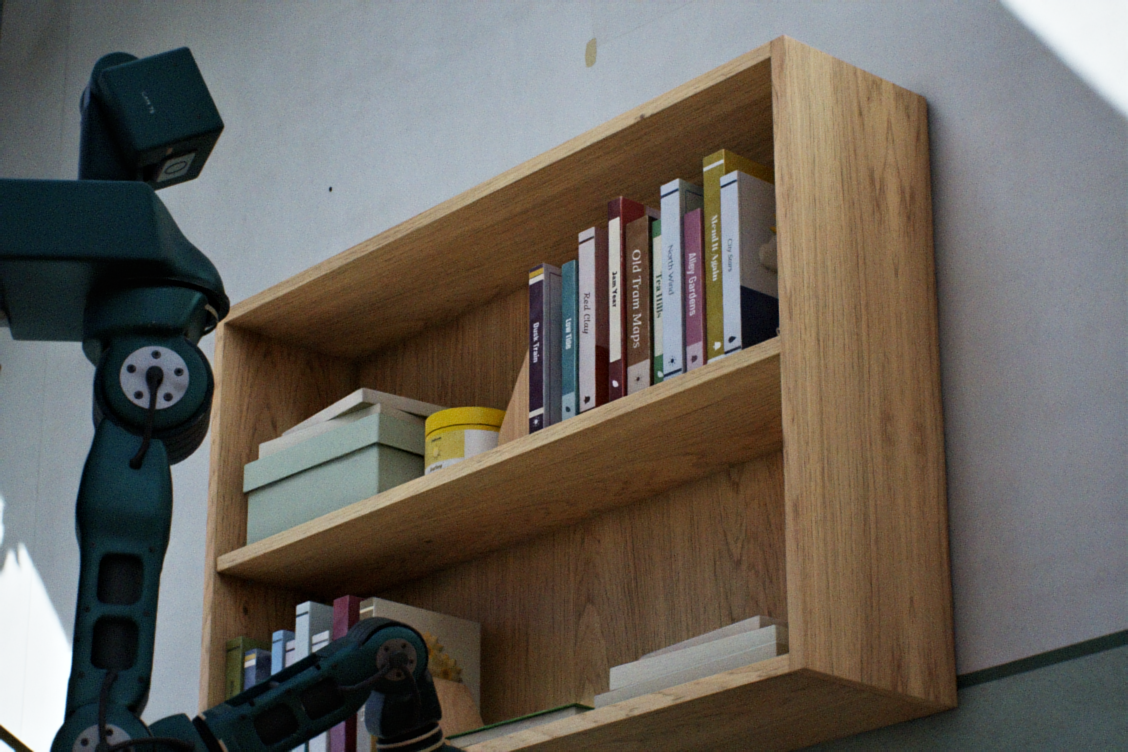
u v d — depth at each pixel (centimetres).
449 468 313.5
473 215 324.7
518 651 328.0
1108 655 267.0
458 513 322.6
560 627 323.6
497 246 332.5
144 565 260.4
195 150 278.6
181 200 408.8
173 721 256.2
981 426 285.7
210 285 269.9
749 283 289.0
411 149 369.9
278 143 393.6
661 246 299.6
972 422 286.7
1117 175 280.5
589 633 319.7
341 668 260.0
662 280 296.9
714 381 286.1
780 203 283.7
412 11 377.3
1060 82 289.0
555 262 336.6
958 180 296.2
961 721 278.3
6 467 427.3
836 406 279.1
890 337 287.3
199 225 403.6
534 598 328.2
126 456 263.3
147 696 259.3
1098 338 277.2
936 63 302.8
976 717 277.0
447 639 326.2
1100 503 272.1
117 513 261.3
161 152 275.7
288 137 392.1
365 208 374.3
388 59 378.8
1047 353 281.6
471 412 322.3
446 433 322.3
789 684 271.1
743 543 305.0
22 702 407.7
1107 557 269.9
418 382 354.6
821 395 278.1
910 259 292.8
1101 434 274.1
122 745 252.1
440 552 335.3
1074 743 267.5
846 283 285.2
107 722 254.1
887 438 282.7
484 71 362.2
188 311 267.3
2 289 270.3
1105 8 286.9
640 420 296.0
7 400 431.9
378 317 351.7
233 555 340.2
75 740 253.1
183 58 278.0
